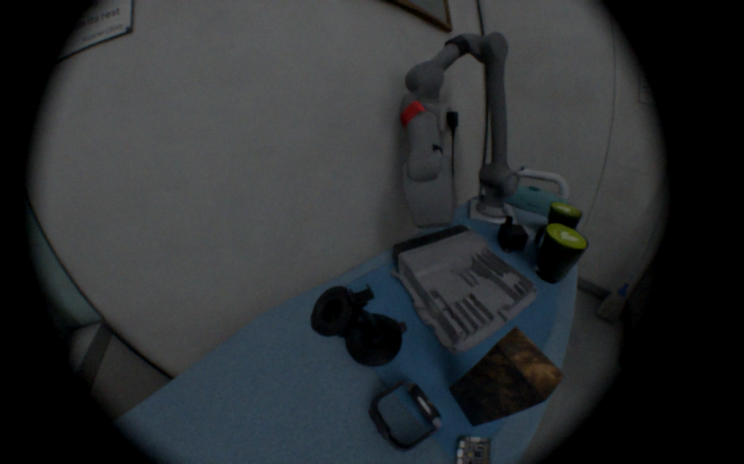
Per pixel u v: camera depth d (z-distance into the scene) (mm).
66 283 106
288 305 282
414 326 222
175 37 152
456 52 286
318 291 309
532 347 70
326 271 434
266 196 310
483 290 228
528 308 189
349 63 313
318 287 318
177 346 265
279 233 343
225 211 278
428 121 302
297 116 298
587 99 298
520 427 68
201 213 255
